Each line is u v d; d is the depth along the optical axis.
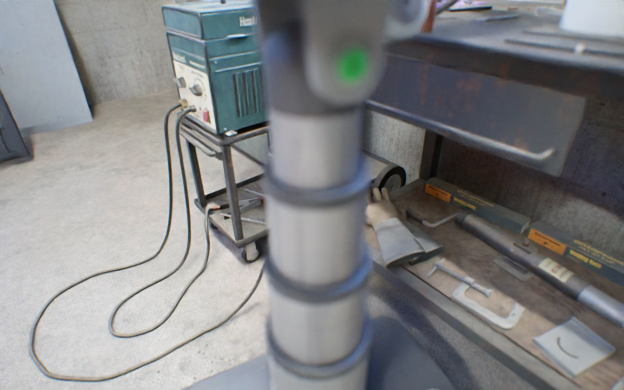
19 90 2.426
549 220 1.314
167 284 1.348
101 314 1.238
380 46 0.316
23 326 1.203
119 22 2.977
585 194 1.193
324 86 0.310
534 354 0.836
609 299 0.878
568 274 0.945
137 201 1.824
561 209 1.268
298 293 0.442
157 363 1.081
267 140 1.869
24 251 1.522
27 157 2.279
